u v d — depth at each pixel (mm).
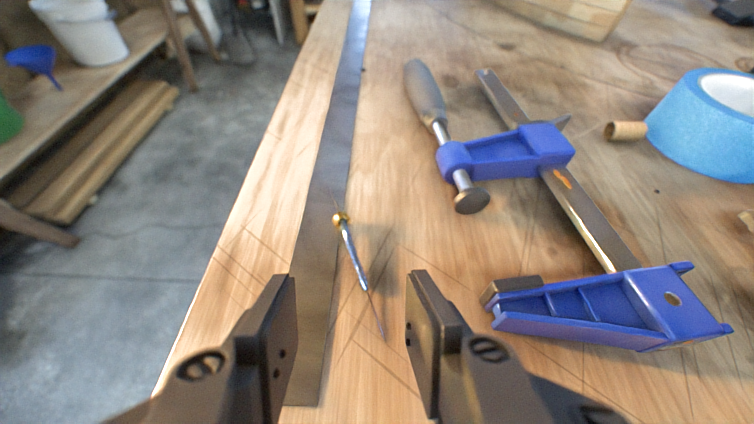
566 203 202
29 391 851
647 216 219
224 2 2611
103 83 1292
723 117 225
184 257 1137
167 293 1047
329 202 214
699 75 261
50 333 950
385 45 386
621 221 215
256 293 171
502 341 71
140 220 1236
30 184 1214
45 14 1194
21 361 897
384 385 145
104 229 1201
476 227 207
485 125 283
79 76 1319
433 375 77
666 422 140
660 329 143
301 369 147
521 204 222
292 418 135
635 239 206
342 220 194
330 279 177
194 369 62
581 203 201
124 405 840
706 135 237
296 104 292
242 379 66
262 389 73
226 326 159
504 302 155
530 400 54
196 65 2065
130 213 1256
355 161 245
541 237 204
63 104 1184
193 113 1715
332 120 277
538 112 301
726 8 500
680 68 378
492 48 393
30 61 1092
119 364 903
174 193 1334
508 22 455
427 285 95
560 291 158
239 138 1592
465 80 336
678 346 147
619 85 343
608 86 341
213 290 171
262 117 1718
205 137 1586
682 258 198
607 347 160
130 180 1372
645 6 531
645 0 554
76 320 978
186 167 1440
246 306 166
